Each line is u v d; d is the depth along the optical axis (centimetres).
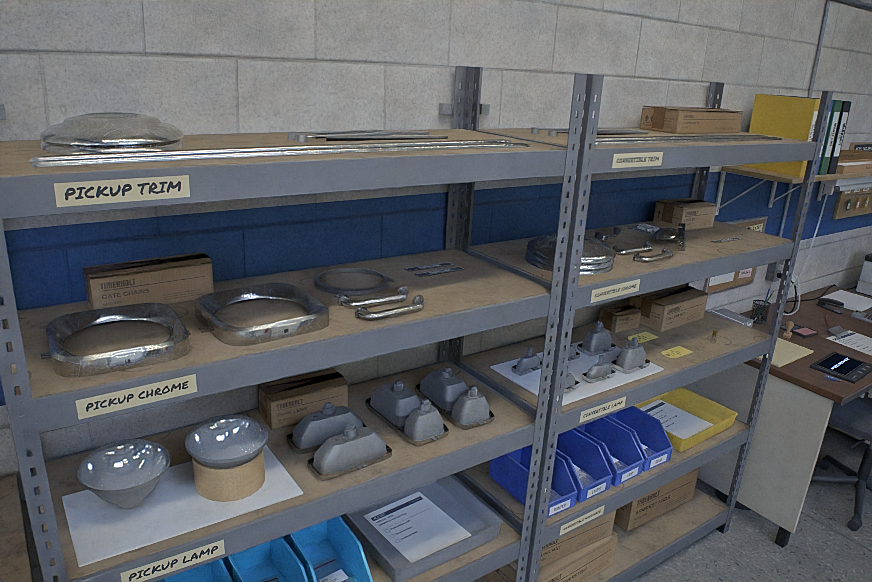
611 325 244.7
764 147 203.3
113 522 131.0
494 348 225.3
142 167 103.3
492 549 188.1
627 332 244.9
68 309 139.4
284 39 155.6
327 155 124.8
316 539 186.0
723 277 301.1
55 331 120.9
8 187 92.1
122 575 120.9
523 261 191.8
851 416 283.9
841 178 270.2
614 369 212.5
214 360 120.3
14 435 102.3
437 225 198.9
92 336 127.1
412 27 173.9
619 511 259.5
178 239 155.7
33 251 138.3
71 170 98.3
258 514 137.3
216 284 159.5
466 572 181.1
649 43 228.0
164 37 140.4
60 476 144.9
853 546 271.0
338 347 133.7
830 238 359.5
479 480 219.7
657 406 273.6
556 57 205.6
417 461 159.1
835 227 359.1
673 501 270.8
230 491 139.1
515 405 188.2
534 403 189.6
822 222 347.7
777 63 277.9
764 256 223.9
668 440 234.7
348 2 161.8
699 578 251.1
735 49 257.7
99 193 99.4
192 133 150.1
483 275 177.1
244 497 141.2
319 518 144.5
